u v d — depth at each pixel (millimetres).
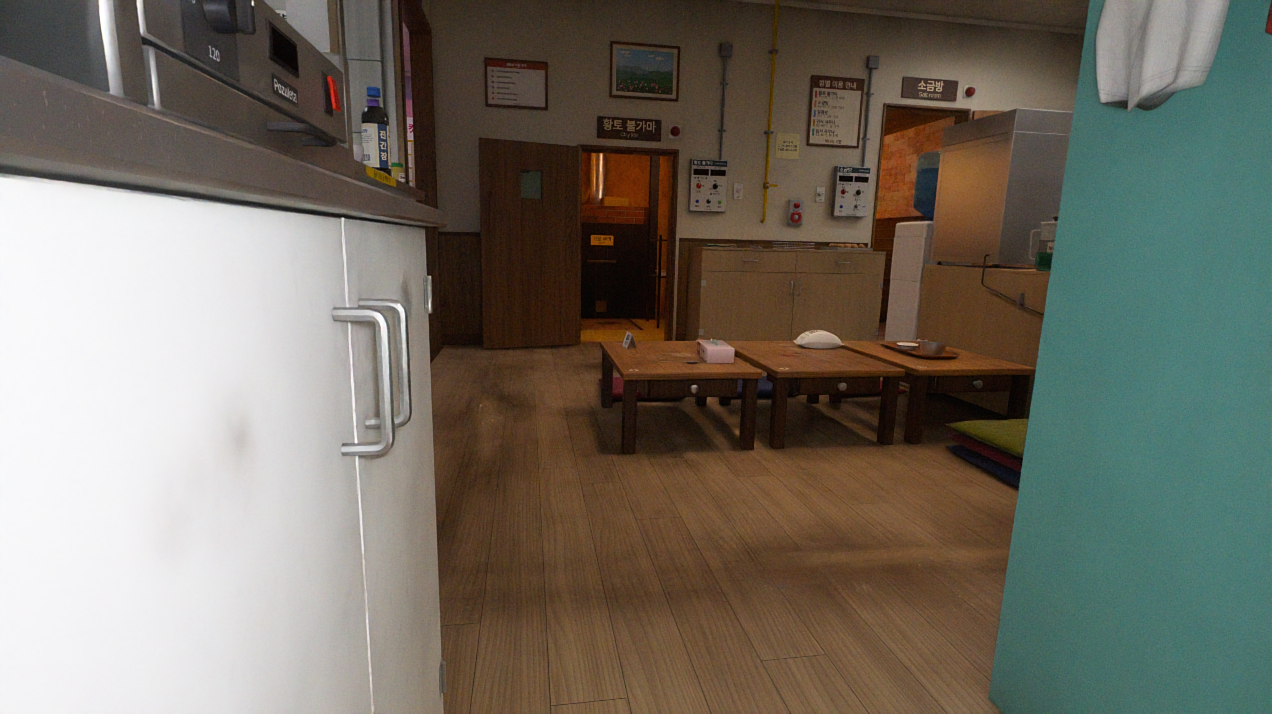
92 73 318
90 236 196
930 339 3443
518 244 4655
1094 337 934
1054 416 1007
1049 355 1015
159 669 230
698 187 4919
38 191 175
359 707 498
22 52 311
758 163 5047
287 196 285
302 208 373
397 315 512
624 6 4652
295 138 561
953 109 5234
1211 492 776
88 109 153
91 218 196
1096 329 931
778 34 4884
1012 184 2894
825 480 2231
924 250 3570
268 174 260
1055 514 1006
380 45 3088
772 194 5114
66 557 185
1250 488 734
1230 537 755
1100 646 929
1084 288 950
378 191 453
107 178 192
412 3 3813
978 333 3076
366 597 523
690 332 5049
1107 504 916
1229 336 755
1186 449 805
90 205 196
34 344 173
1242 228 740
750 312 4837
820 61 4979
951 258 3274
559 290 4846
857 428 2888
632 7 4663
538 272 4754
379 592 568
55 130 143
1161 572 838
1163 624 836
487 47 4543
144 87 343
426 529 830
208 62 411
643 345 3029
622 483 2156
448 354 4481
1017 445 2229
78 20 312
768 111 4982
